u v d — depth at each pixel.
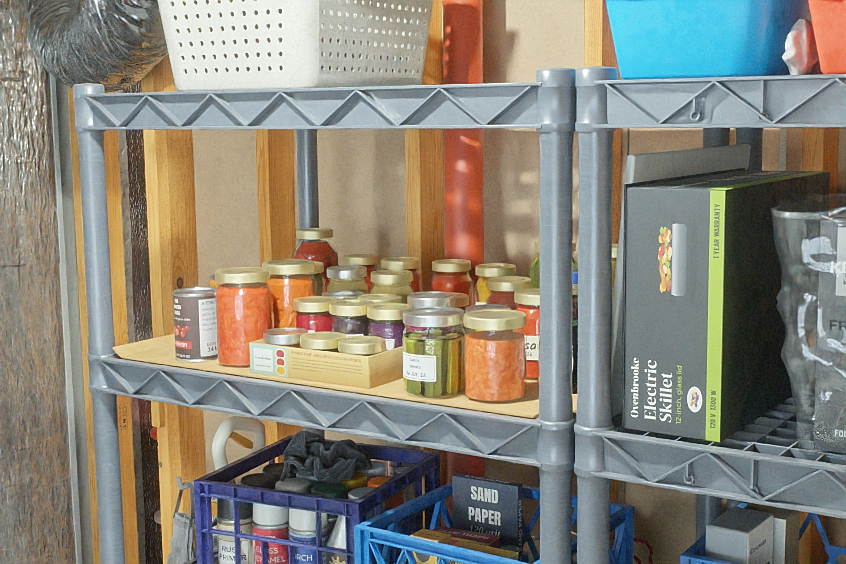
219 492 2.017
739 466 1.446
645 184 1.554
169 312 2.953
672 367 1.501
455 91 1.600
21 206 3.944
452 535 1.931
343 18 1.876
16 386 3.977
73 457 4.187
